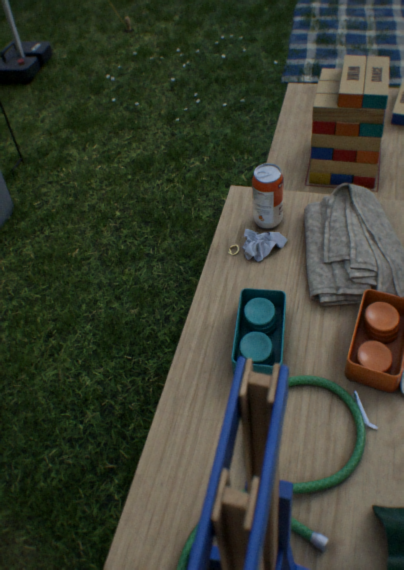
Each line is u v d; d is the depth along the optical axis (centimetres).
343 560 66.4
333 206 102.5
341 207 102.1
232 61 280.1
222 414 81.8
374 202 103.3
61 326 177.3
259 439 36.0
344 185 102.5
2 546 132.1
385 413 78.7
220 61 285.1
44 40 332.4
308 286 96.4
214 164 226.0
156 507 73.8
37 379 164.5
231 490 27.5
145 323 173.7
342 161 136.5
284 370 31.7
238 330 89.2
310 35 291.3
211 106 256.7
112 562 69.7
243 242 106.0
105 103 270.9
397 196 136.0
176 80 277.1
